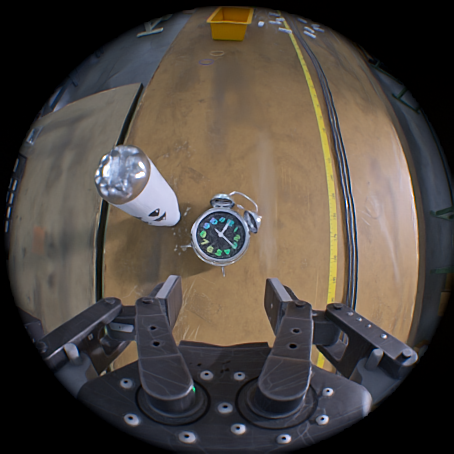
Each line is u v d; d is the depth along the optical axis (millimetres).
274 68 525
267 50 545
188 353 57
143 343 51
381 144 501
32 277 400
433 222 1431
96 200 442
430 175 1522
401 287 439
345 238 451
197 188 454
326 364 406
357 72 564
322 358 408
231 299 424
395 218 466
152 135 470
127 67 1553
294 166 470
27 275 399
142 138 468
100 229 448
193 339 408
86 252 423
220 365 53
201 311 418
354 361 59
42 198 436
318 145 483
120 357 390
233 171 462
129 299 414
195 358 55
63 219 431
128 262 426
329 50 580
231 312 420
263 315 421
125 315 81
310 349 51
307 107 502
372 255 448
